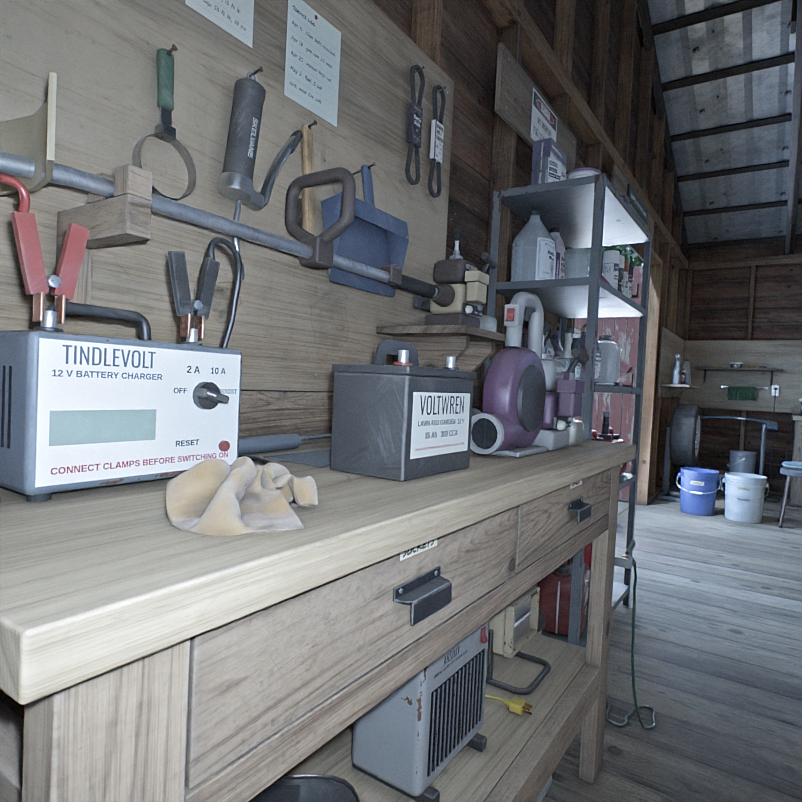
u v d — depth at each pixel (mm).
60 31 827
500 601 853
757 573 3227
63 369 544
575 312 2573
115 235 753
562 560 1101
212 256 738
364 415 780
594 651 1422
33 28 798
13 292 796
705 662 2112
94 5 865
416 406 762
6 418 546
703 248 6295
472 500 685
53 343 535
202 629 365
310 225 1194
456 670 988
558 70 2570
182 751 393
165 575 363
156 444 630
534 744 1097
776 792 1427
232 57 1080
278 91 1180
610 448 1338
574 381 1175
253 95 1052
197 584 360
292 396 1256
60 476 547
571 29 2695
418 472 777
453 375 840
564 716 1196
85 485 569
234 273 1113
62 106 835
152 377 621
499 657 1444
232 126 1045
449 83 1755
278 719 471
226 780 428
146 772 371
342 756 1035
